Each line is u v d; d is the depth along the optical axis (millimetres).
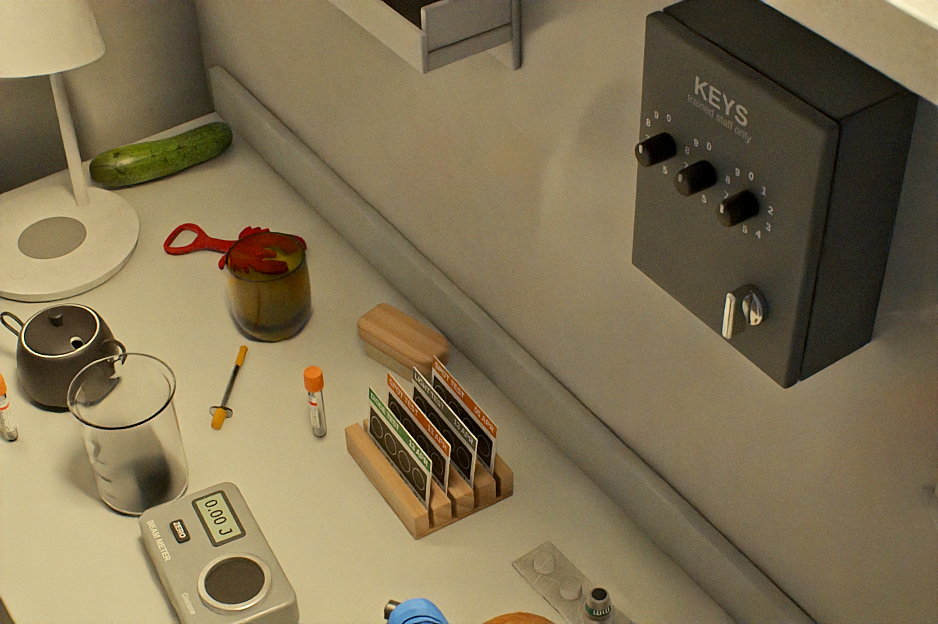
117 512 1279
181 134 1649
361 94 1419
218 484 1254
